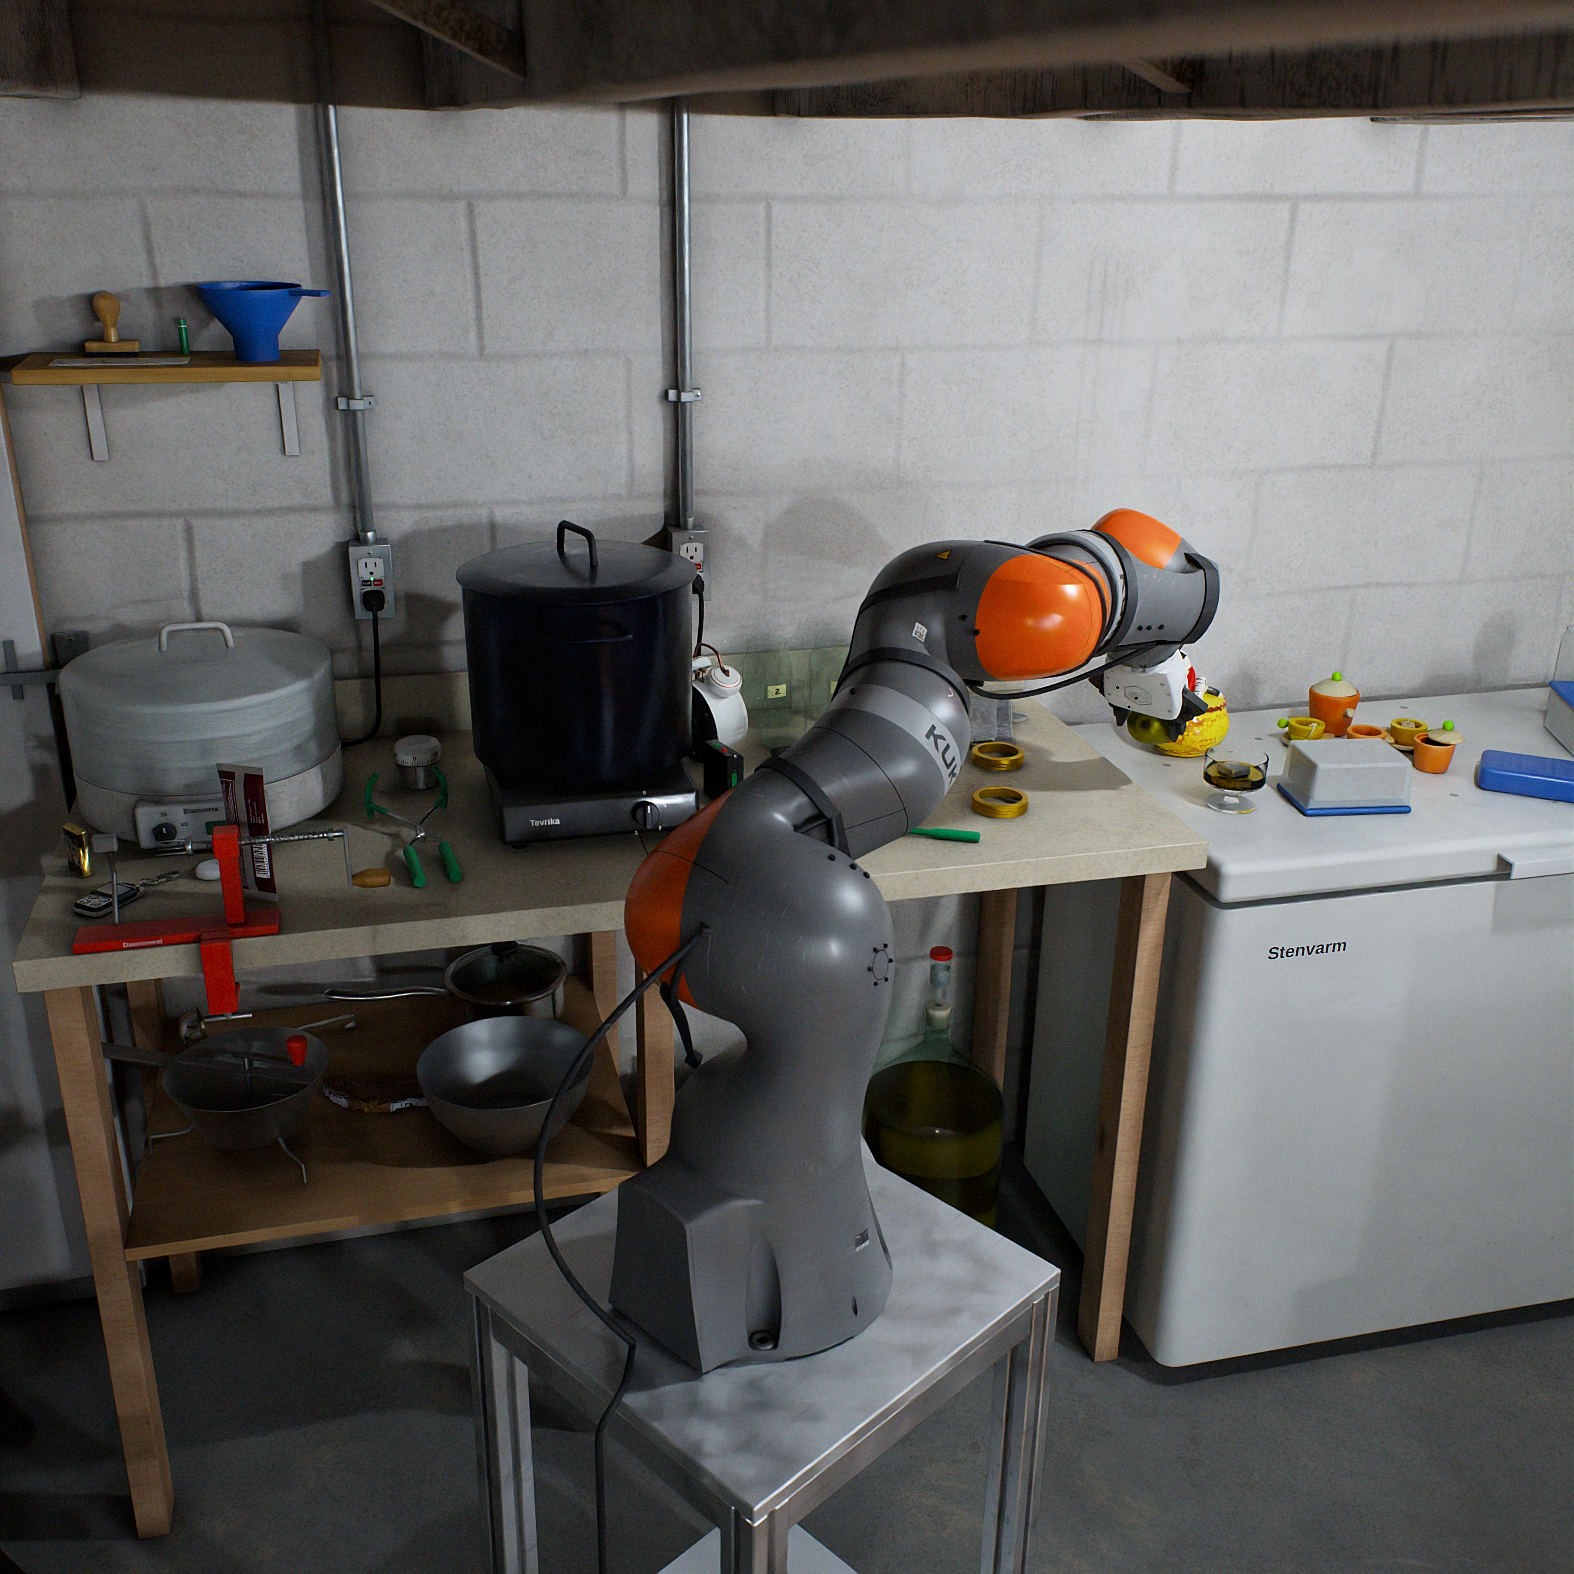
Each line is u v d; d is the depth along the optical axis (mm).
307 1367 2390
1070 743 2358
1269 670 2702
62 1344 2433
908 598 1546
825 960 1286
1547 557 2756
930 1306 1471
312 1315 2493
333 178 2047
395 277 2135
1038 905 2762
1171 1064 2223
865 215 2257
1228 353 2471
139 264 2055
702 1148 1389
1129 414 2468
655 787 2007
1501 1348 2463
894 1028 2782
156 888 1875
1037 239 2331
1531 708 2617
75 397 2094
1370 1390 2376
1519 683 2840
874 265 2286
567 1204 2748
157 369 1954
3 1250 2446
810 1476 1300
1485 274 2530
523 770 1978
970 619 1523
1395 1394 2369
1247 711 2721
